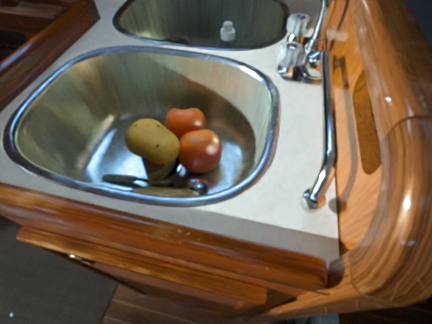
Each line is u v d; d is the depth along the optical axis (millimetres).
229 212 256
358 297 181
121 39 458
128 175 444
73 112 438
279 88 374
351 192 234
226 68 422
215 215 254
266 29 624
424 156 138
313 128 325
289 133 320
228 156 486
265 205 260
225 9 638
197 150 408
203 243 196
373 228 163
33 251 1094
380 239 153
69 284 1016
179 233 201
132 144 394
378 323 940
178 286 406
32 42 375
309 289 216
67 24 427
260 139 403
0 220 1179
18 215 251
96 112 490
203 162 428
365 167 222
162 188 410
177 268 309
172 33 697
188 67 445
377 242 156
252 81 404
